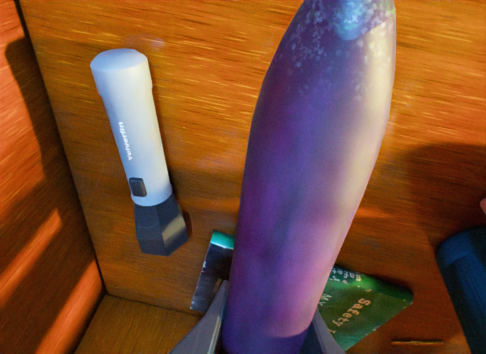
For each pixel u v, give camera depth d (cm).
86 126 24.7
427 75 17.8
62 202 29.2
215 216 29.1
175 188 27.6
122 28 19.0
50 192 27.0
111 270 39.4
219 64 19.5
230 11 17.4
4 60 19.5
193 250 33.4
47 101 24.2
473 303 21.3
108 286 42.5
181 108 22.1
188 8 17.6
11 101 20.8
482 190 22.1
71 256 32.9
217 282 33.8
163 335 41.0
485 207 22.0
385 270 29.9
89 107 23.4
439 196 23.1
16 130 21.7
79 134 25.3
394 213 25.0
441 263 25.5
